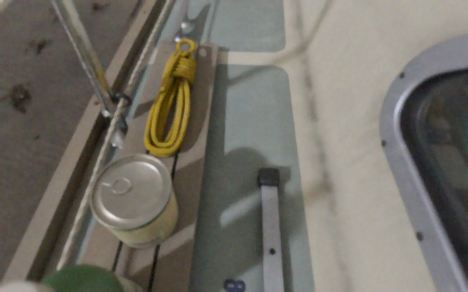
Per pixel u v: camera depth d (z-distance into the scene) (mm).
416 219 264
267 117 522
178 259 337
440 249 233
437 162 266
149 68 626
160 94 479
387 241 298
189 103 469
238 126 510
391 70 340
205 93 526
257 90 568
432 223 244
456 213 240
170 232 351
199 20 745
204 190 432
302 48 651
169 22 745
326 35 544
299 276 353
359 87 400
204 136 459
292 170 449
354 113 401
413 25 318
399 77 316
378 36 378
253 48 658
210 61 589
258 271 358
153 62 580
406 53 320
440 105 274
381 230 309
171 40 610
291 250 372
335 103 459
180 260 336
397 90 317
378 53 371
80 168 443
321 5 604
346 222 373
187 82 498
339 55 476
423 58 287
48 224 369
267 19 736
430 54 279
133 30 658
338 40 490
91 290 175
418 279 254
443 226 238
